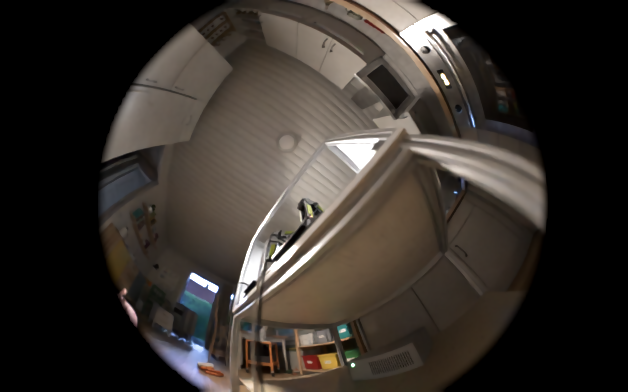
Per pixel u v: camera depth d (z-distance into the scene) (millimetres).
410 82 671
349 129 1644
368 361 206
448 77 163
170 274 1255
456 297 359
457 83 149
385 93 801
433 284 576
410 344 173
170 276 1220
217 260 2252
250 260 928
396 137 209
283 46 663
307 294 406
